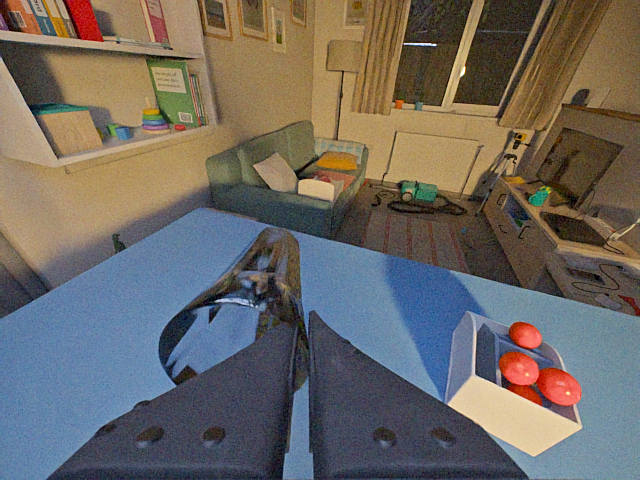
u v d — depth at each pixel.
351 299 0.575
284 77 2.359
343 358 0.085
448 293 0.608
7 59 0.757
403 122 2.955
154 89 1.188
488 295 0.610
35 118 0.702
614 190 1.663
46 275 0.966
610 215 1.648
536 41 2.351
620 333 0.536
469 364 0.361
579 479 0.333
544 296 0.617
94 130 0.842
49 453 0.326
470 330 0.414
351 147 2.705
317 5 2.635
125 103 1.095
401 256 2.087
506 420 0.343
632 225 1.425
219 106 1.638
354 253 0.724
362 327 0.513
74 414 0.363
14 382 0.394
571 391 0.300
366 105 2.927
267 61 2.039
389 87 2.682
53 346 0.446
